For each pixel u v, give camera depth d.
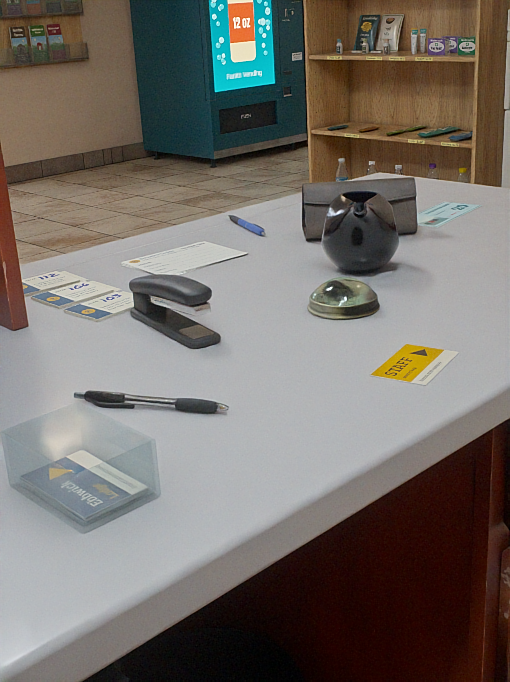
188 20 5.855
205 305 0.907
